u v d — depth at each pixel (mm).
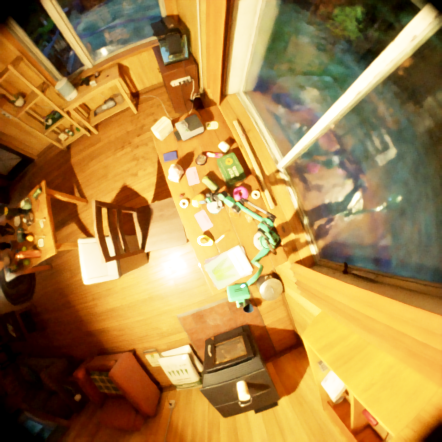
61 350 1476
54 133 1593
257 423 837
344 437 384
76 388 951
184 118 1139
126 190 1791
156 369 1607
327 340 639
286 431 664
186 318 1702
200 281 1763
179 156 1110
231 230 1090
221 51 616
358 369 385
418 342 192
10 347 1248
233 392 904
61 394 875
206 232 1079
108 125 1844
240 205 845
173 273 1754
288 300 1658
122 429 757
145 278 1723
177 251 1775
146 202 1796
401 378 226
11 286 1460
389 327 308
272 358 1678
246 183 1123
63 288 1606
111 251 1087
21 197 1639
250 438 689
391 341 288
